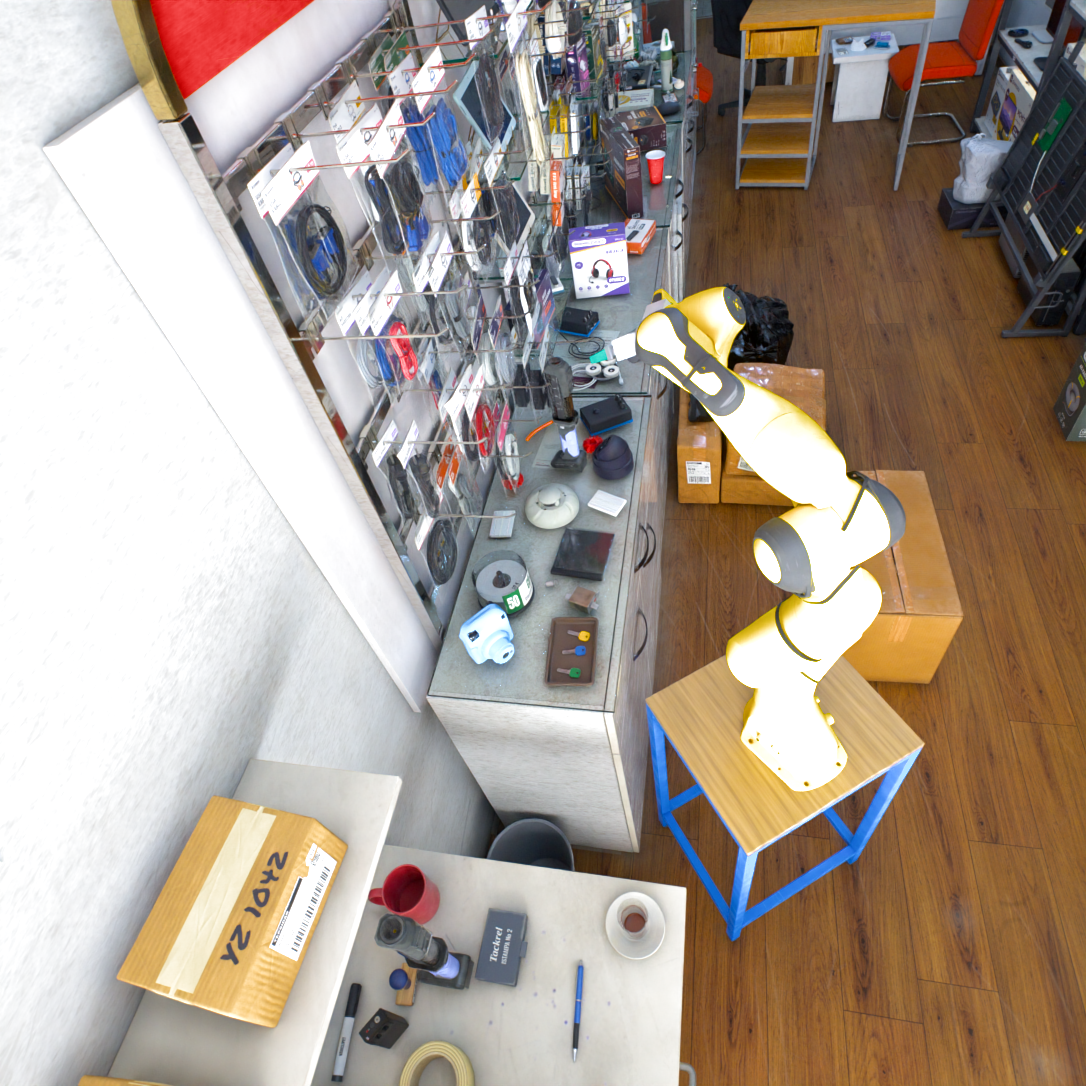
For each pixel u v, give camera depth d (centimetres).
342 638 127.8
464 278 159.9
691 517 301.2
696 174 512.6
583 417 201.0
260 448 100.0
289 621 111.6
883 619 213.8
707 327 121.0
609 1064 112.9
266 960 77.0
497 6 157.5
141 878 83.6
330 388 117.7
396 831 152.6
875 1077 174.6
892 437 314.5
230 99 91.9
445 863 136.9
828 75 573.5
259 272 94.0
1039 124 350.5
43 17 68.6
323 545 117.0
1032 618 248.1
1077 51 334.8
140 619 82.4
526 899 130.6
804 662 117.1
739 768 146.6
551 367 165.0
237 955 75.5
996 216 381.4
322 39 112.5
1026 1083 169.9
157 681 85.2
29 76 67.4
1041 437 301.8
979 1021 178.7
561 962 123.1
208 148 88.3
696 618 268.2
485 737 163.7
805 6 420.0
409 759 158.3
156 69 75.6
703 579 279.4
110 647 78.4
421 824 166.0
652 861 214.5
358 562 128.7
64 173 70.3
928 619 210.6
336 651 125.9
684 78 375.5
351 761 132.4
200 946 76.5
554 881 131.9
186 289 85.3
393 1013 116.8
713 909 203.7
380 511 130.2
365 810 95.1
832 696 153.8
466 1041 117.7
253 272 93.1
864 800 217.0
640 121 315.3
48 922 71.9
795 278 407.2
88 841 76.3
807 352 361.9
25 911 69.4
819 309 384.4
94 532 75.9
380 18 131.1
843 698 153.2
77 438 73.6
